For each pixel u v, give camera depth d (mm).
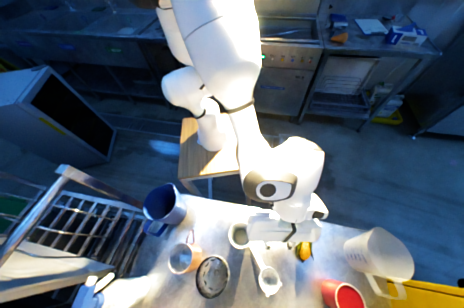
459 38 1495
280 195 301
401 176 1607
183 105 553
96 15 1899
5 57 2322
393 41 1211
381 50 1183
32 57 1940
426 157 1707
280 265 558
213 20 180
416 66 1248
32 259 649
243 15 186
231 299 516
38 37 1689
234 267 560
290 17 1571
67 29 1891
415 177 1596
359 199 1505
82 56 1778
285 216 355
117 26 1883
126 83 2292
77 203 1592
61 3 2005
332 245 583
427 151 1745
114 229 1313
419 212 1425
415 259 1247
